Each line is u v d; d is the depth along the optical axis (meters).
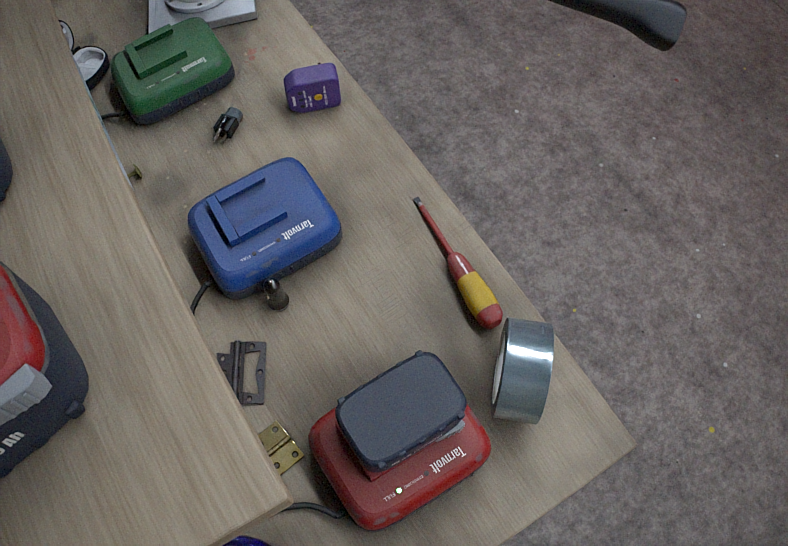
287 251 0.770
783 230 1.863
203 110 0.930
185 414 0.274
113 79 0.920
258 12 1.019
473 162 1.969
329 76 0.873
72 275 0.303
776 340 1.709
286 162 0.820
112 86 0.958
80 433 0.269
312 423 0.732
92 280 0.302
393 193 0.863
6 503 0.255
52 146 0.338
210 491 0.259
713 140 2.009
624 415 1.630
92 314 0.294
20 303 0.245
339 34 2.212
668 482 1.552
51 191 0.325
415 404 0.615
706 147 1.996
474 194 1.919
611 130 2.022
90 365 0.283
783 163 1.972
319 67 0.880
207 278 0.812
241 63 0.969
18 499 0.256
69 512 0.254
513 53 2.166
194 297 0.801
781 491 1.528
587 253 1.832
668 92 2.095
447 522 0.684
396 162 0.884
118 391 0.278
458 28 2.219
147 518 0.254
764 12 2.290
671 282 1.791
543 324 0.684
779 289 1.777
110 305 0.296
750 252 1.830
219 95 0.942
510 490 0.698
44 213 0.319
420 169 0.879
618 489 1.549
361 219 0.846
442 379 0.625
